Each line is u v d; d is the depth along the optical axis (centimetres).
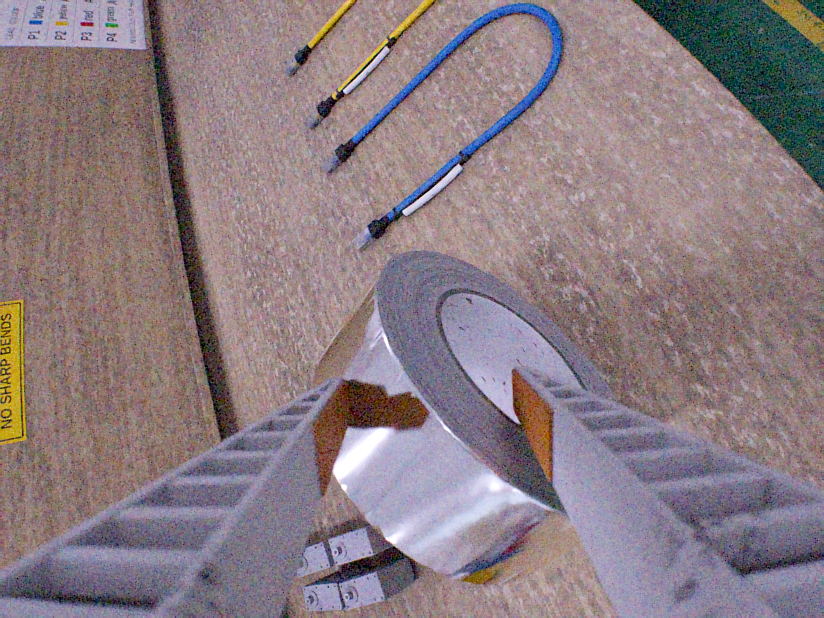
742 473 6.4
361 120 43.9
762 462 22.7
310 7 52.0
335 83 47.0
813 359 21.9
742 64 92.0
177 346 51.9
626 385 27.4
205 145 62.2
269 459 8.5
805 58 84.5
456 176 36.6
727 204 25.2
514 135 33.9
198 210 60.6
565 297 30.3
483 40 36.6
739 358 24.0
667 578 5.2
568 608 27.5
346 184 43.9
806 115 84.0
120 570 5.2
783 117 86.6
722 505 6.2
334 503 39.9
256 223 52.0
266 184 51.8
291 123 50.6
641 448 8.4
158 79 77.4
